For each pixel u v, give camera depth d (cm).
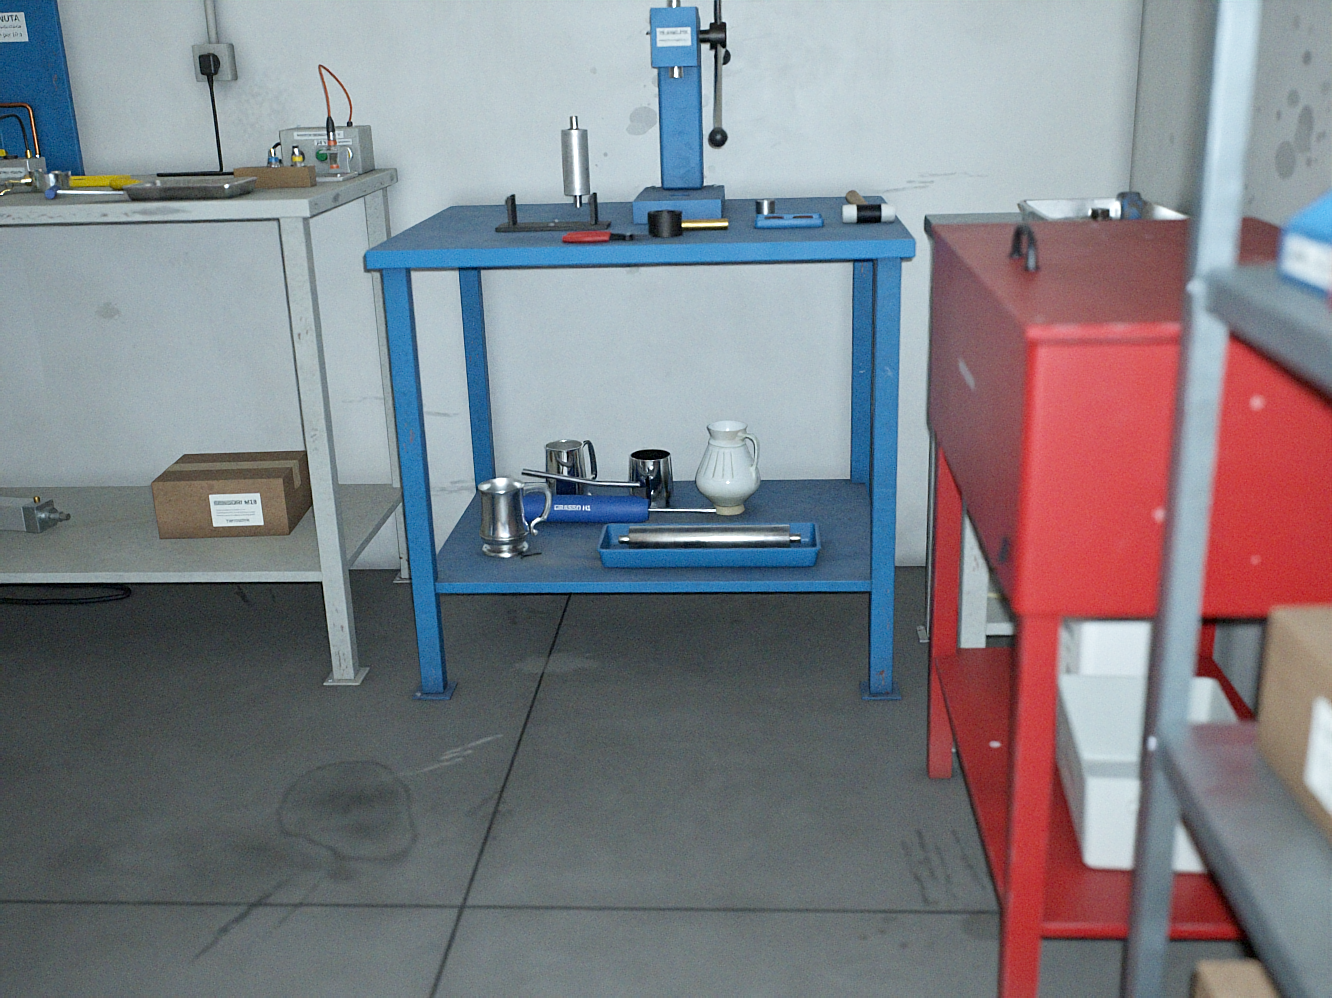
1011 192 282.6
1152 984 130.1
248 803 219.8
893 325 227.5
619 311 295.4
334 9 279.4
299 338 240.6
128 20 282.5
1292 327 88.7
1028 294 142.3
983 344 154.3
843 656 265.4
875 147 281.4
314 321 239.9
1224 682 202.4
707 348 296.8
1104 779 154.0
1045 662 138.8
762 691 252.2
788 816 211.3
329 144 264.4
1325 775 102.9
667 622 283.6
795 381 297.9
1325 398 127.4
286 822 214.0
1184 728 120.0
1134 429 129.4
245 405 307.3
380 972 178.4
